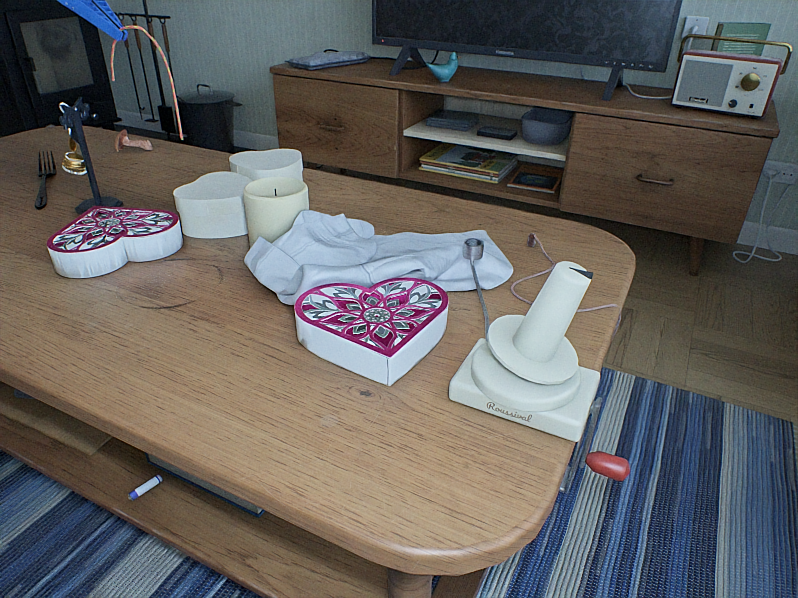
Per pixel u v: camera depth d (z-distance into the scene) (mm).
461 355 512
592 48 1643
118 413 443
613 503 993
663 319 1494
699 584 867
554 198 1766
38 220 742
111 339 524
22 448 806
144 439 427
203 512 721
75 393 462
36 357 500
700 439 1124
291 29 2275
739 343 1408
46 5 2146
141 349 512
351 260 603
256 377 482
